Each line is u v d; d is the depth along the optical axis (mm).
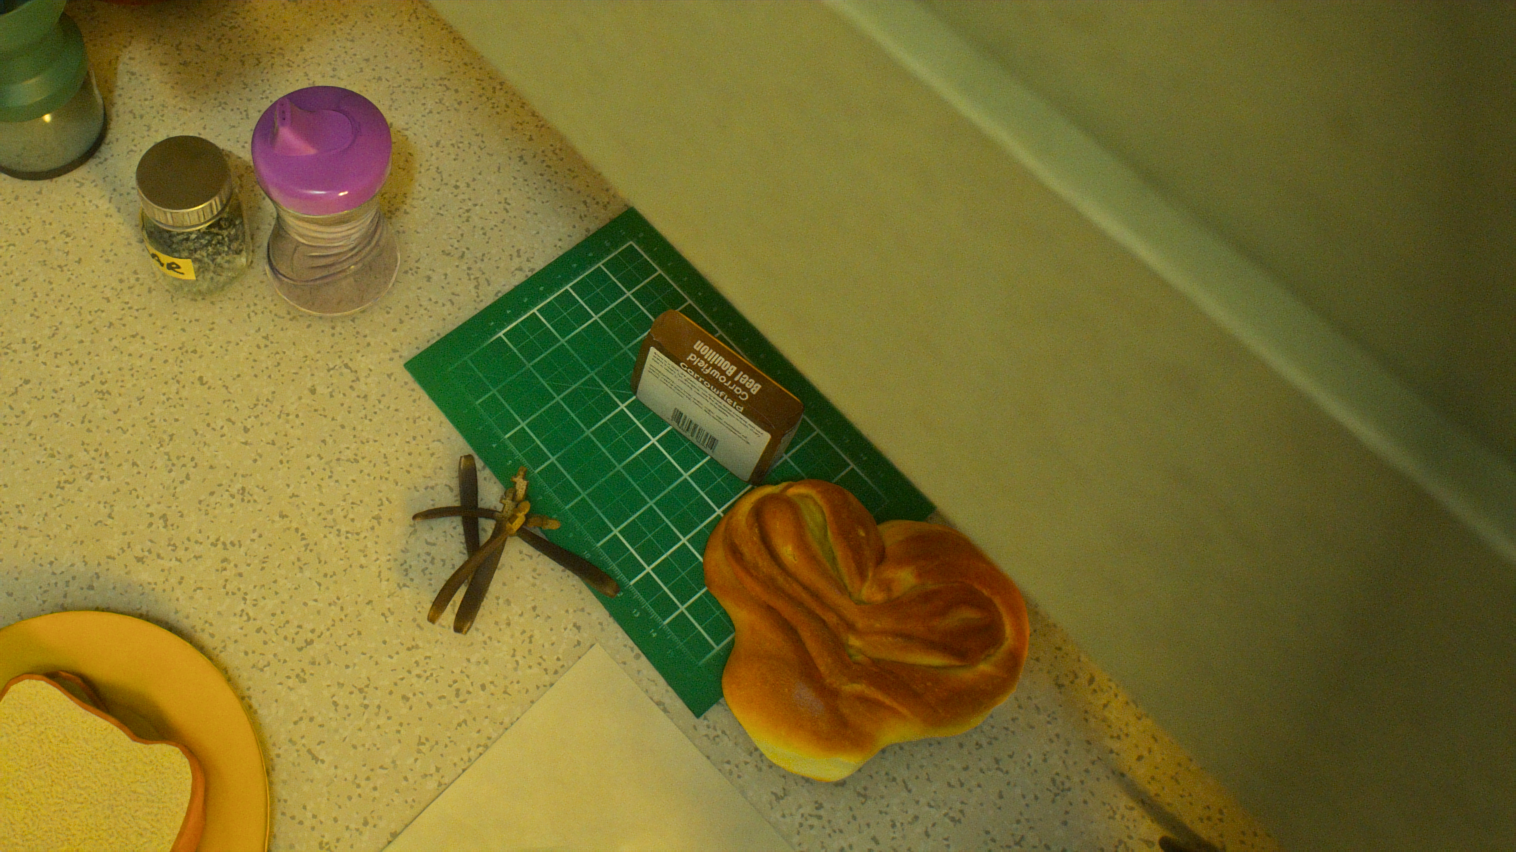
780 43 172
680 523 723
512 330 786
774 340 211
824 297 193
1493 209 116
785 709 636
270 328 789
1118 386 154
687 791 651
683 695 674
